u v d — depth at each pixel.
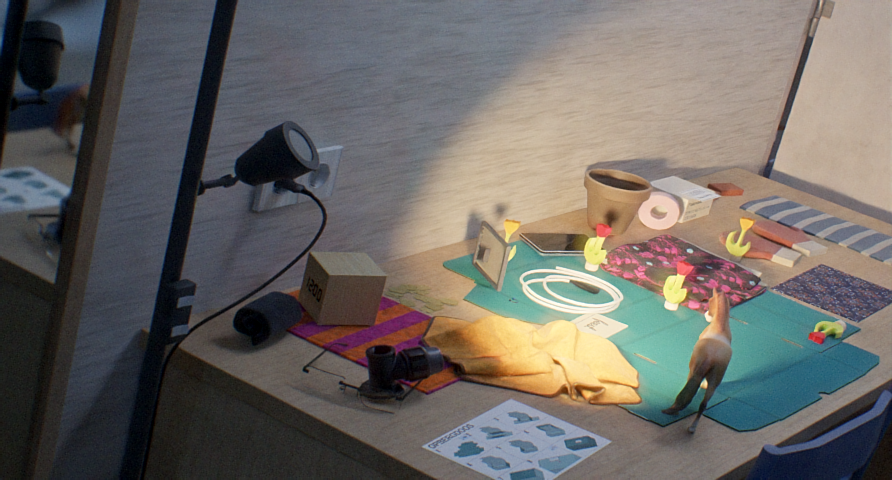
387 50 2.474
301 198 2.429
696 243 3.085
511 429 2.222
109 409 2.288
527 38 2.764
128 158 2.130
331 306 2.385
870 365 2.698
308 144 2.030
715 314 2.406
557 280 2.743
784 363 2.629
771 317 2.805
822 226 3.332
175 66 2.134
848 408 2.552
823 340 2.739
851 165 3.650
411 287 2.597
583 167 3.083
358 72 2.439
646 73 3.136
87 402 2.247
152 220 2.211
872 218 3.468
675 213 3.097
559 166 3.011
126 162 2.130
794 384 2.559
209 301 2.370
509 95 2.788
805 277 3.032
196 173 1.967
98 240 2.144
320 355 2.258
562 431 2.248
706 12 3.234
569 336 2.449
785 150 3.722
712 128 3.453
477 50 2.662
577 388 2.372
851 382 2.622
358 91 2.457
